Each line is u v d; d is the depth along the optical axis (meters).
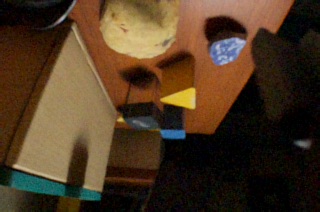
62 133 0.160
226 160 2.459
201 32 0.173
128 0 0.126
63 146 0.163
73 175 0.183
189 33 0.175
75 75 0.178
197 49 0.192
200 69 0.219
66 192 0.166
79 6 0.156
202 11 0.154
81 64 0.189
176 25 0.162
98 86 0.238
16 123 0.120
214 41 0.152
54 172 0.149
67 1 0.143
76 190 0.166
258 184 2.681
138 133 0.458
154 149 0.438
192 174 0.106
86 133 0.210
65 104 0.163
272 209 2.503
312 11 0.906
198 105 0.294
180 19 0.162
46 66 0.143
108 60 0.217
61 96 0.156
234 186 2.695
